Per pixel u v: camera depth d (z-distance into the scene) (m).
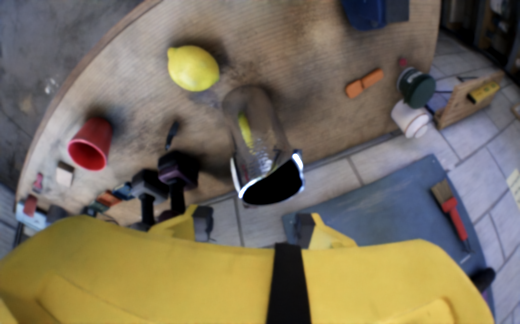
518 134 0.263
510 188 0.247
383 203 0.482
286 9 0.245
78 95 0.262
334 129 0.532
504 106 0.351
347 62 0.348
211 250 0.063
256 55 0.315
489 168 0.339
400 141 0.568
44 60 0.559
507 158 0.290
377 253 0.062
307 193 0.611
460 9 0.500
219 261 0.058
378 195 0.501
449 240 0.330
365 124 0.536
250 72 0.344
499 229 0.233
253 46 0.298
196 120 0.414
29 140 0.932
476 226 0.300
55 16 0.391
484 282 0.165
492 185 0.311
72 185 0.478
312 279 0.052
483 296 0.152
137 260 0.051
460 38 0.634
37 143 0.291
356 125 0.533
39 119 0.859
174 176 0.458
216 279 0.050
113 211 0.683
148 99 0.336
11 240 0.978
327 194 0.584
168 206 0.726
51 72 0.659
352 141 0.600
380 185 0.513
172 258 0.056
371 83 0.380
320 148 0.598
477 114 0.442
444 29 0.748
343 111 0.475
